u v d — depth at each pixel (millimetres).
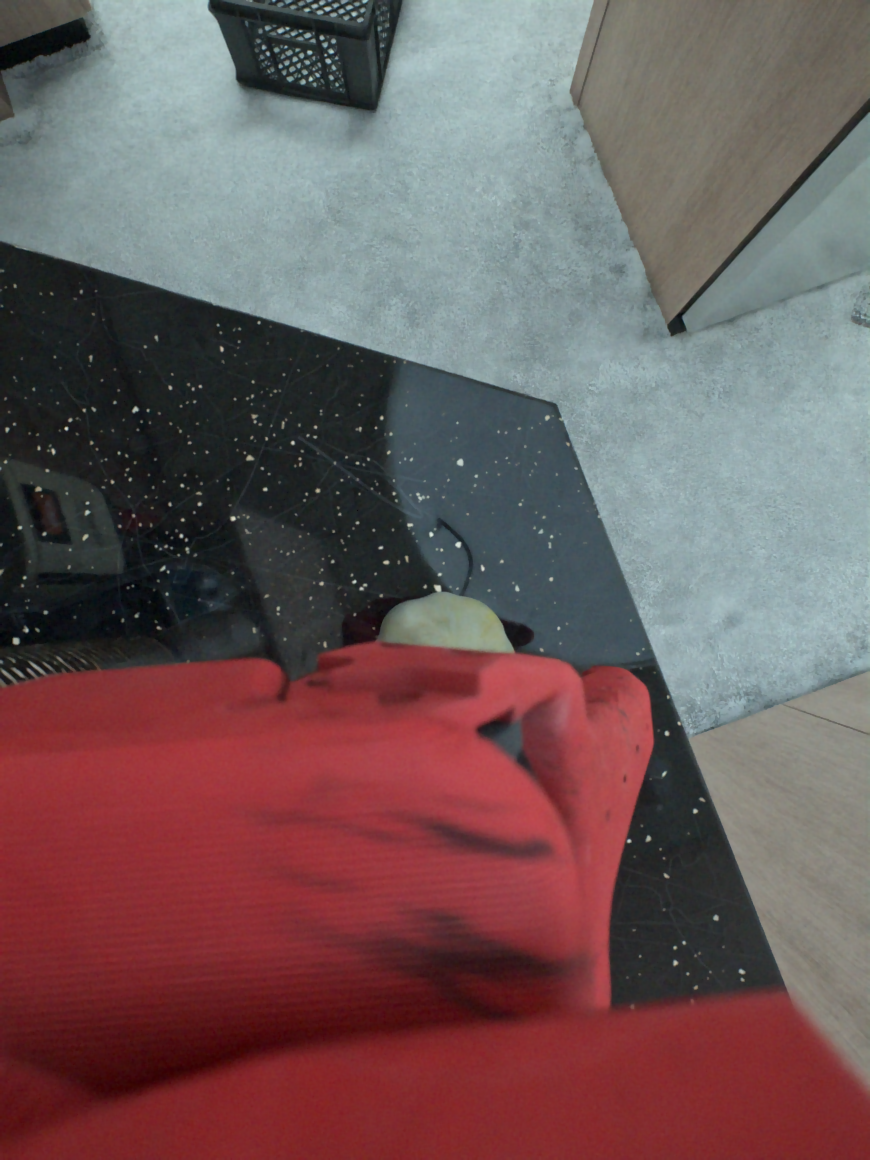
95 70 1121
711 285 904
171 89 1116
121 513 151
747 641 1032
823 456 1051
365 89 1064
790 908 530
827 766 738
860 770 703
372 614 148
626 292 1074
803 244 779
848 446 1051
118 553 151
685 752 145
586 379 1067
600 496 1051
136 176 1106
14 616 150
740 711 1017
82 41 1119
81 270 156
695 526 1045
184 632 149
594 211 1087
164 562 150
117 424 153
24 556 151
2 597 150
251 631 149
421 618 122
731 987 141
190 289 1090
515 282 1077
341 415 152
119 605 150
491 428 151
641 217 1020
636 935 142
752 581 1039
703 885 143
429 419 151
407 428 151
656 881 143
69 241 1100
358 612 149
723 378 1060
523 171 1094
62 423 153
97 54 1120
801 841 615
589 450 1057
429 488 150
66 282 155
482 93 1105
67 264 156
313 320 1082
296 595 149
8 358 154
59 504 152
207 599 149
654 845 144
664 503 1050
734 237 815
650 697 146
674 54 801
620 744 56
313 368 153
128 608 150
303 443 152
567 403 1062
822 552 1037
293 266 1090
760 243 774
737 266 832
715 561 1042
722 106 751
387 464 151
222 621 149
